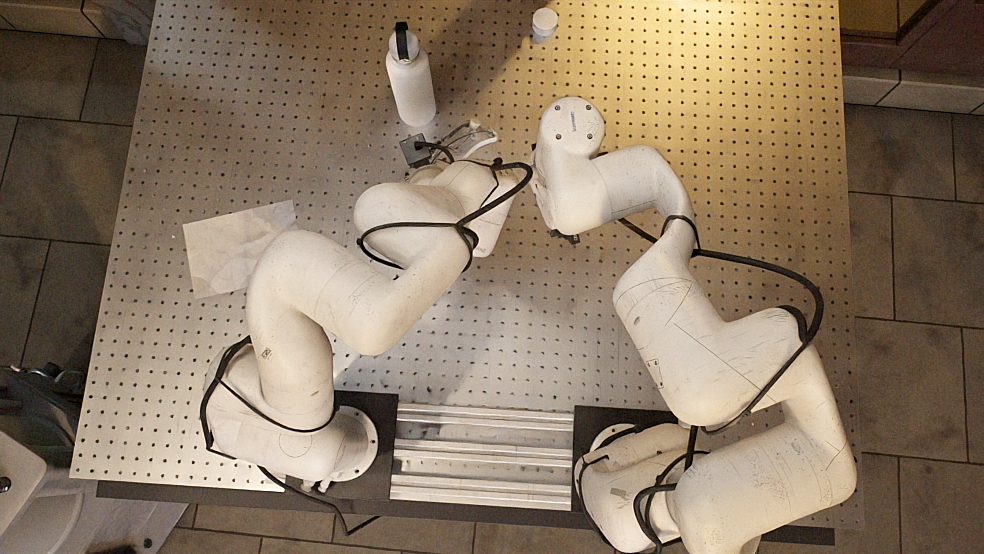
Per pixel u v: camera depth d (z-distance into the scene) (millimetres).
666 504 846
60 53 2452
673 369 674
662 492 847
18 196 2340
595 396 1324
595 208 814
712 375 655
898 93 2305
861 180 2341
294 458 965
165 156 1431
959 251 2287
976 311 2244
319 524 2113
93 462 1301
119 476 1296
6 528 1306
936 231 2302
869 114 2391
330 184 1416
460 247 831
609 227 1395
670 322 691
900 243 2293
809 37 1483
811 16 1493
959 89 2248
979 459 2146
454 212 940
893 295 2256
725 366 656
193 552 2097
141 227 1399
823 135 1435
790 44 1479
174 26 1494
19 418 1631
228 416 910
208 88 1463
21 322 2249
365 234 837
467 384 1329
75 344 2233
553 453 1272
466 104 1453
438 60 1475
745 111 1447
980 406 2180
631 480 864
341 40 1486
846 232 1391
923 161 2354
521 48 1480
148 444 1308
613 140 1434
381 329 762
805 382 665
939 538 2097
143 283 1374
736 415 673
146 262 1383
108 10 2266
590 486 907
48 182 2350
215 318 1364
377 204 840
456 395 1325
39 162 2366
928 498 2122
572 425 1282
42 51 2455
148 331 1354
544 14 1471
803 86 1459
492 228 1089
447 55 1477
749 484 670
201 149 1444
